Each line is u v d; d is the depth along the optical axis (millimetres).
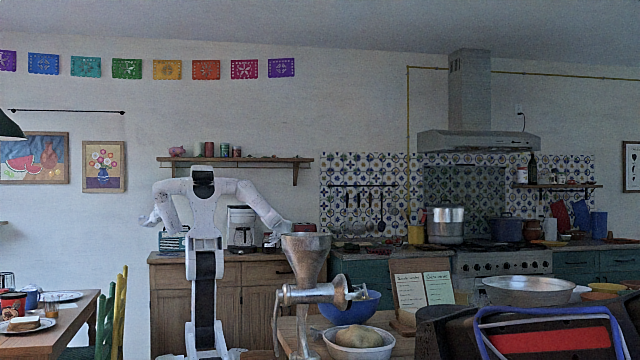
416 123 4379
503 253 3842
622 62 4690
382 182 4309
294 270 1454
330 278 3904
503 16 3420
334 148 4221
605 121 4800
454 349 530
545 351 466
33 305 2696
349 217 4247
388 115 4323
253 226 3932
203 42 3989
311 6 3232
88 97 3805
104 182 3816
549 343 465
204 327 3120
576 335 448
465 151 4333
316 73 4187
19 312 2450
